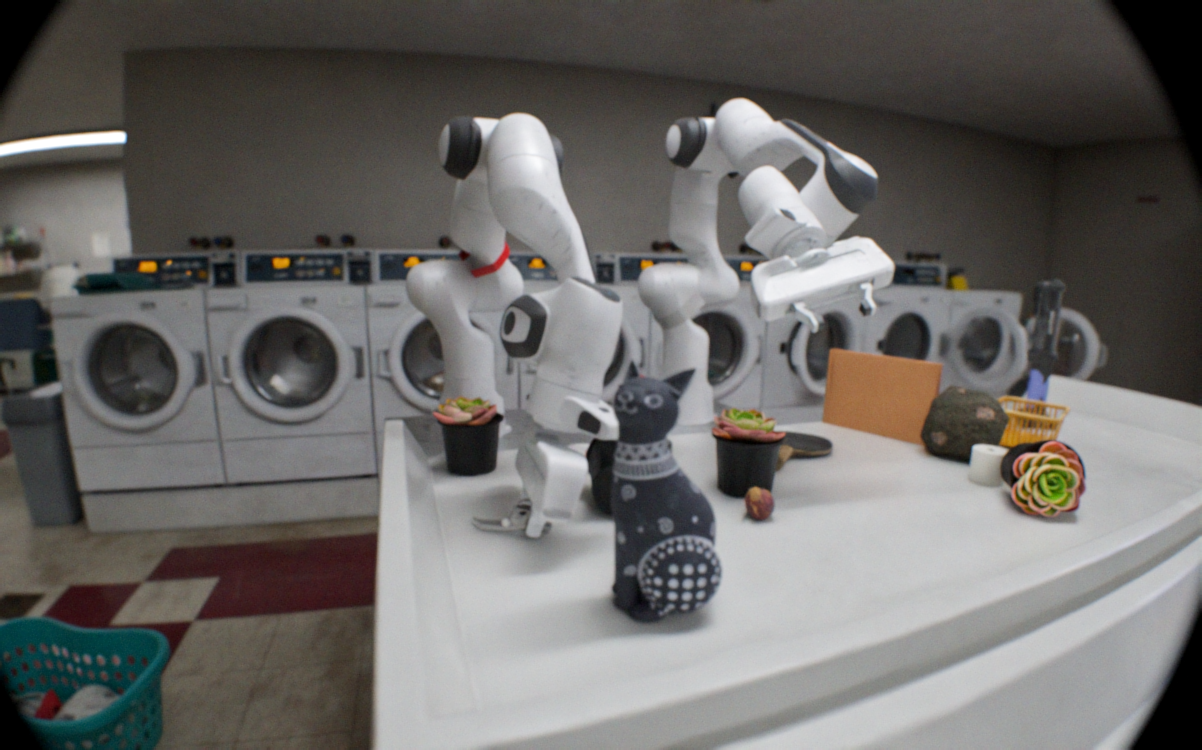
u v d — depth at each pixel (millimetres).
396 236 3362
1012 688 338
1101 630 379
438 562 610
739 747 301
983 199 4511
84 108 3635
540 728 316
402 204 3335
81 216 5471
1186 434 1110
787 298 780
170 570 2131
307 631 1815
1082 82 2978
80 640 1329
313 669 1633
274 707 1464
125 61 2753
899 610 427
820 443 1092
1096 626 383
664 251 3836
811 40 2912
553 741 316
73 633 1328
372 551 2378
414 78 3208
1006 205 4597
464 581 619
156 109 2860
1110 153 4159
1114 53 2425
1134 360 4142
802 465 1004
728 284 1351
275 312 2381
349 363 2515
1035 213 4716
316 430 2566
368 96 3161
